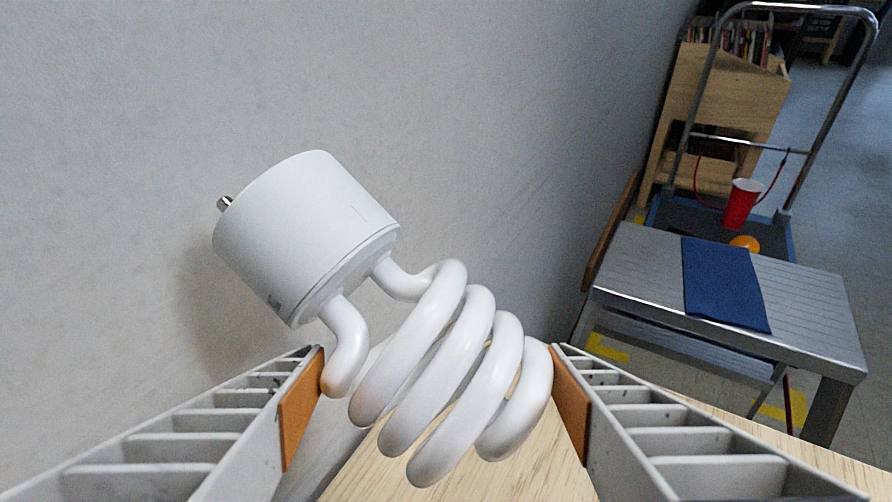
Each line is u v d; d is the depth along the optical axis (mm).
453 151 292
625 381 113
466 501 242
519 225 485
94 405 131
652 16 943
